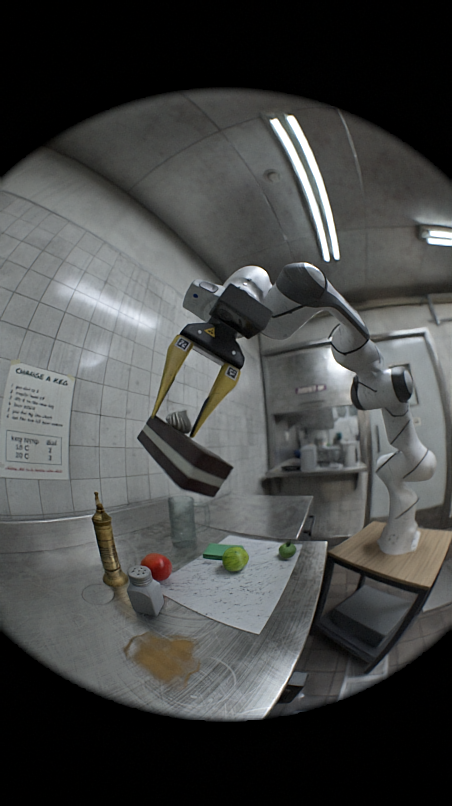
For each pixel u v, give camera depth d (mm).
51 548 258
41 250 280
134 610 167
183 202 694
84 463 445
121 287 606
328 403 1594
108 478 505
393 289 1210
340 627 323
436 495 891
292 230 902
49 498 322
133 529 510
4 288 210
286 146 266
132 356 655
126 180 442
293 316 305
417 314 1159
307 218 776
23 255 228
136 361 670
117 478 533
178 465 170
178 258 954
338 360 429
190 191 619
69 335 434
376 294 1361
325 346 1700
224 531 564
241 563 317
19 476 262
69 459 406
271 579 281
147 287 732
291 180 512
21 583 94
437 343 1029
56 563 216
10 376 271
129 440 604
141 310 702
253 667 68
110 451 532
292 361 1833
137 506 557
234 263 1260
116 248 559
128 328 642
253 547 437
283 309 301
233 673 59
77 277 432
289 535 488
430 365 1118
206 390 1057
